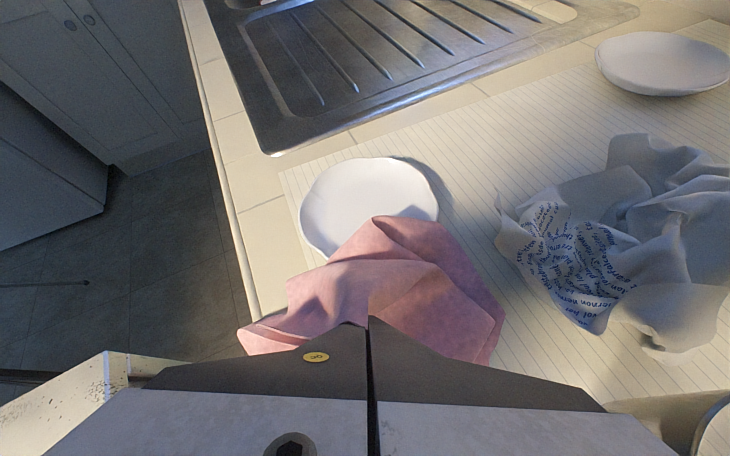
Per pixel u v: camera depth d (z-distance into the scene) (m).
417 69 0.320
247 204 0.233
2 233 1.332
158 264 1.301
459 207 0.207
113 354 0.169
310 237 0.190
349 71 0.334
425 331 0.156
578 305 0.158
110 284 1.271
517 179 0.215
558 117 0.246
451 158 0.234
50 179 1.240
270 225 0.219
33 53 1.070
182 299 1.191
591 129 0.234
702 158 0.153
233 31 0.418
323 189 0.217
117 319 1.174
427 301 0.165
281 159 0.258
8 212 1.271
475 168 0.225
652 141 0.180
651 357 0.145
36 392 0.156
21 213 1.298
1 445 0.144
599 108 0.246
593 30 0.309
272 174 0.249
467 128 0.251
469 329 0.148
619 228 0.173
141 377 0.182
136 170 1.641
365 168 0.223
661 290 0.124
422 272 0.138
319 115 0.284
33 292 1.295
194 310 1.157
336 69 0.337
